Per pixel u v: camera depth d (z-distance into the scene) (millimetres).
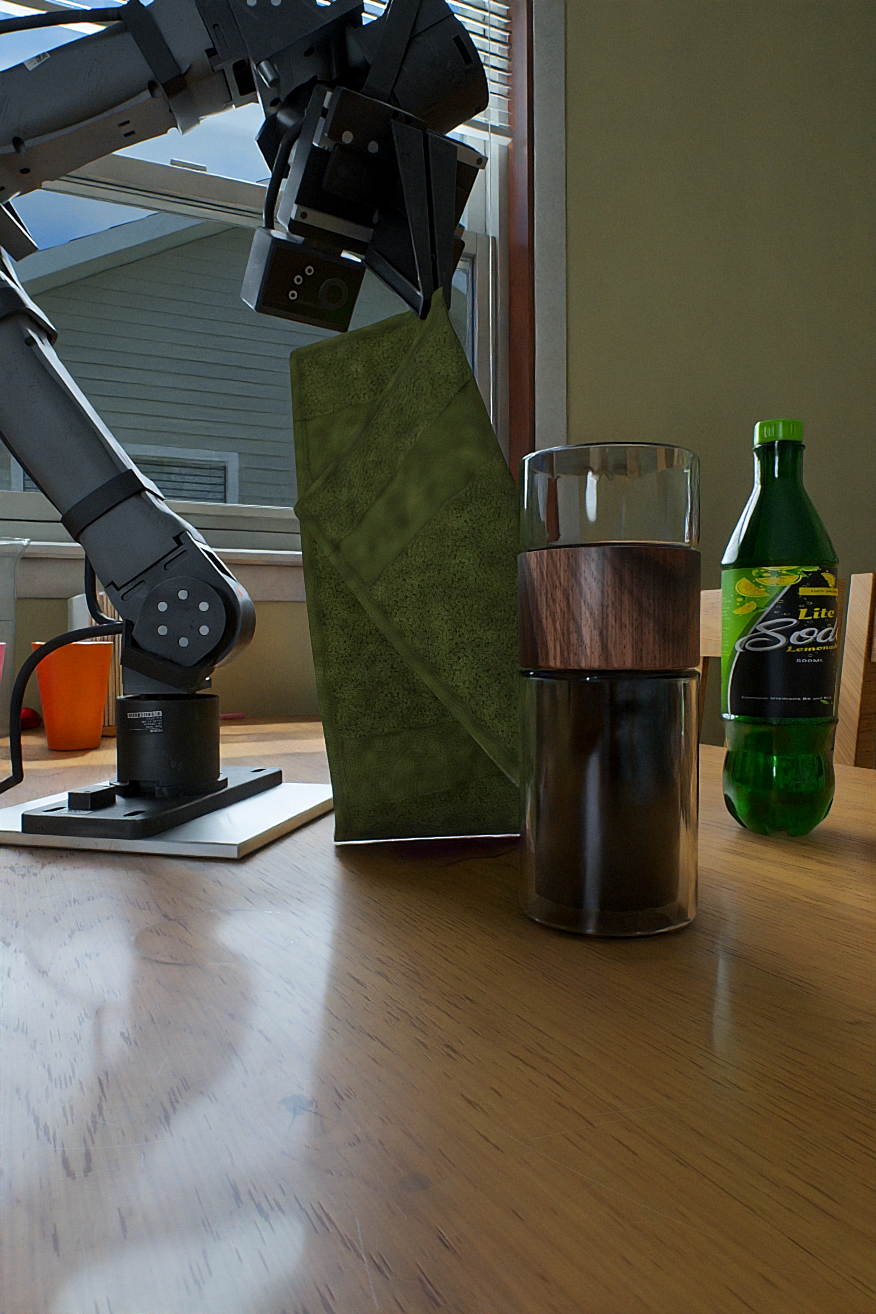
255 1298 148
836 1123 202
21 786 666
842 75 1789
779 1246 160
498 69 1459
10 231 550
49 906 369
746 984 284
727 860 442
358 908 367
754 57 1679
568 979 290
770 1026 253
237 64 544
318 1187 179
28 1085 220
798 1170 184
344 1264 157
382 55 514
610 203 1532
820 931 334
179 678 506
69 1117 205
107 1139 196
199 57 517
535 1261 157
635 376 1561
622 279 1545
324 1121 204
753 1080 222
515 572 417
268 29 509
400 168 451
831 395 1784
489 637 408
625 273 1548
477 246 1494
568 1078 224
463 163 502
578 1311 145
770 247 1703
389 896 384
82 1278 152
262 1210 172
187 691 514
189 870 427
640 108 1558
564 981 288
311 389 474
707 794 626
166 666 503
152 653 512
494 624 409
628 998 274
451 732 464
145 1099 214
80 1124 202
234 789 555
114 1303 147
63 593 1144
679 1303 147
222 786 545
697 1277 153
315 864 438
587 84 1506
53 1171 184
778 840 484
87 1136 197
